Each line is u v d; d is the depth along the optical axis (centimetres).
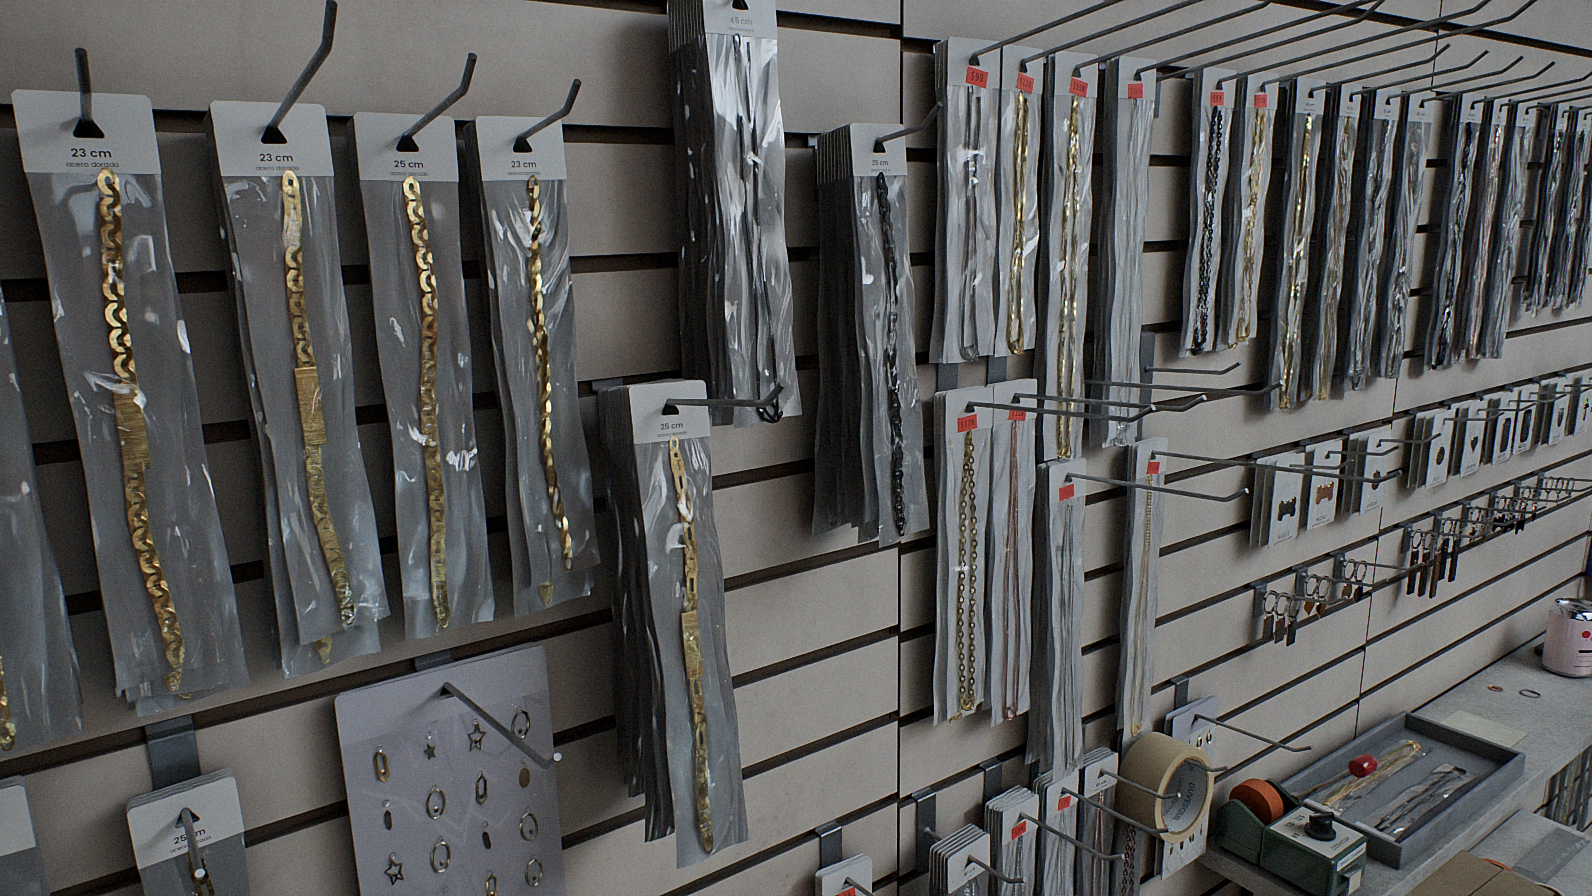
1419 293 132.2
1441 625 152.5
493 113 59.3
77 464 50.6
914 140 77.8
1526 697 155.5
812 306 75.0
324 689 60.7
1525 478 162.3
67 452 51.3
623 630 65.9
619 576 65.0
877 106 75.2
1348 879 111.5
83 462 46.0
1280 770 130.8
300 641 53.0
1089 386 95.0
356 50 54.6
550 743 66.2
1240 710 122.9
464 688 62.3
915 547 87.2
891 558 84.2
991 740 95.9
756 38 61.0
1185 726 111.5
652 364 68.2
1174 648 111.3
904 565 85.2
